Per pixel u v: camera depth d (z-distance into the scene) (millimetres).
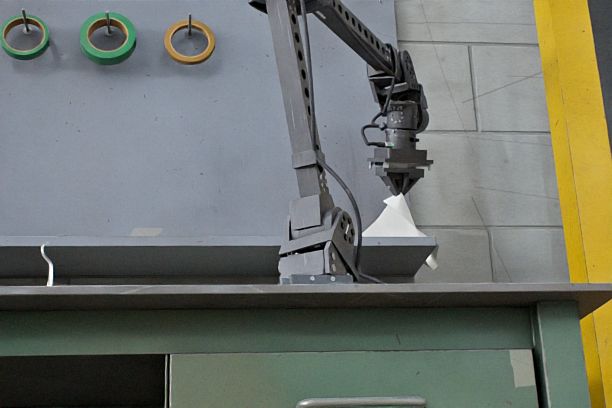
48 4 2055
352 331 1162
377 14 2140
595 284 1151
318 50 2093
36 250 1725
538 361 1171
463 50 2157
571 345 1164
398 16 2167
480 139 2088
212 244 1743
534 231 2031
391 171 1863
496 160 2076
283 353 1128
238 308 1155
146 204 1933
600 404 1546
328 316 1164
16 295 1070
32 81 1993
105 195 1929
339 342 1155
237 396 1105
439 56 2145
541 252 2017
